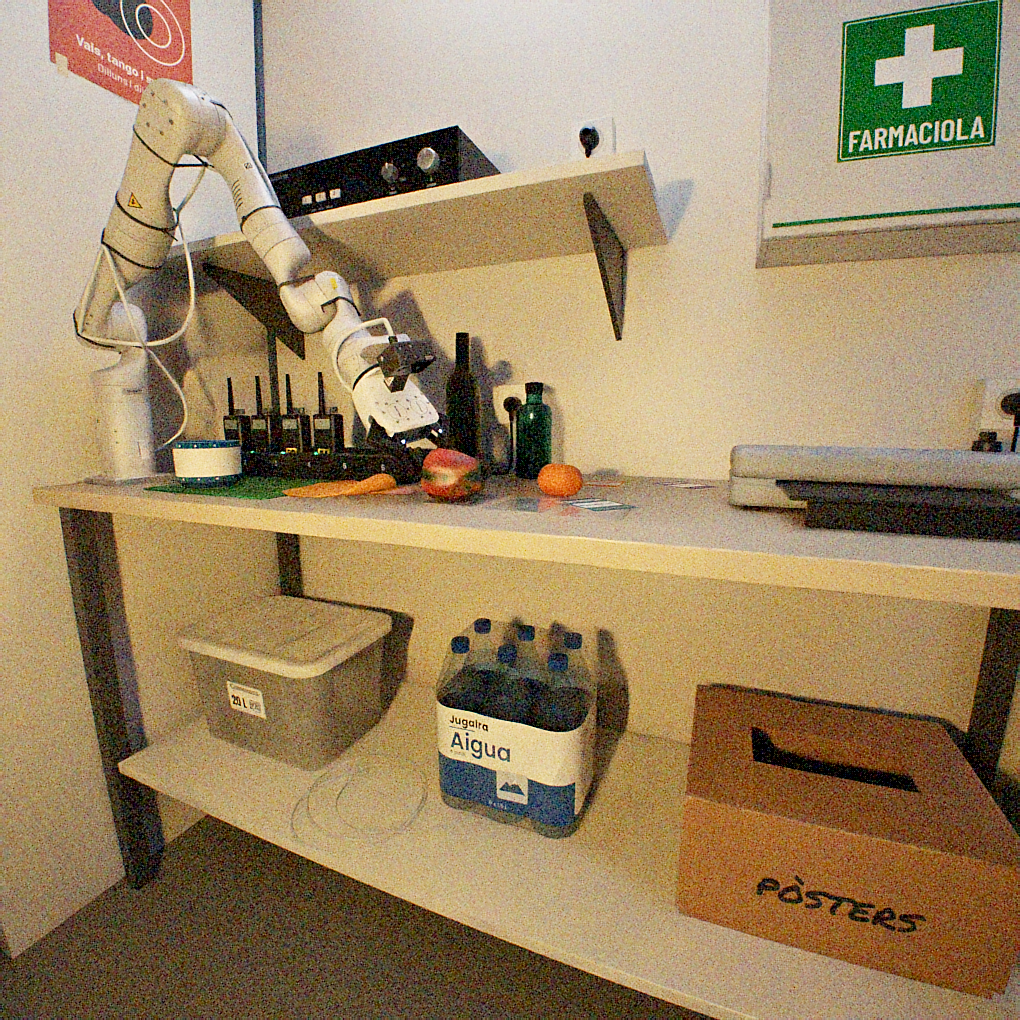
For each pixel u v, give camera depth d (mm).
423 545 579
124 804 1013
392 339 694
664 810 895
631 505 698
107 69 944
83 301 821
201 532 1228
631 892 732
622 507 663
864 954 600
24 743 901
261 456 1048
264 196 740
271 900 1039
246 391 1323
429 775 989
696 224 953
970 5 626
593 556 505
